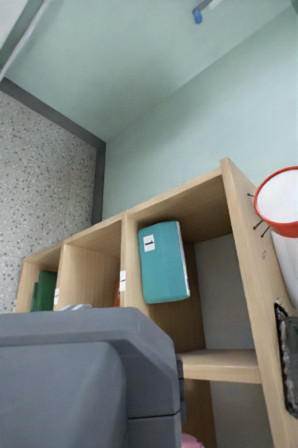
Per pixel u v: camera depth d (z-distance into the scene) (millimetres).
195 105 1117
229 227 718
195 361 435
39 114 1327
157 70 1148
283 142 789
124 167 1342
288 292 477
